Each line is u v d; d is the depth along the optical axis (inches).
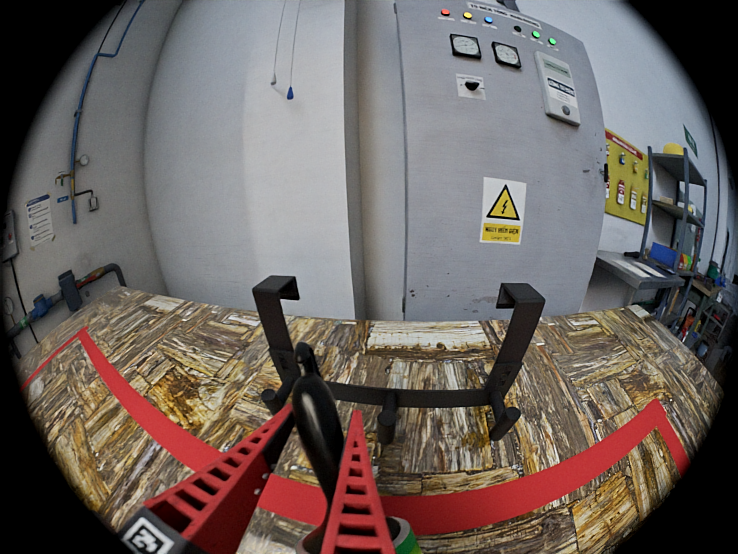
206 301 48.04
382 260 36.91
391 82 24.95
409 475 4.65
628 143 16.94
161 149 32.07
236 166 33.08
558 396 6.15
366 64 23.85
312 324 13.24
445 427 6.33
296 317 13.99
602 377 5.87
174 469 2.96
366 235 35.57
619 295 31.21
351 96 22.57
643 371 4.38
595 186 16.98
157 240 43.33
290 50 16.38
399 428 6.53
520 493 2.96
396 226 34.34
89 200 17.29
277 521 2.70
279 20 13.58
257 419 6.48
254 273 41.67
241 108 28.20
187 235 40.74
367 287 39.29
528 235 21.72
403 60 15.84
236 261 41.23
